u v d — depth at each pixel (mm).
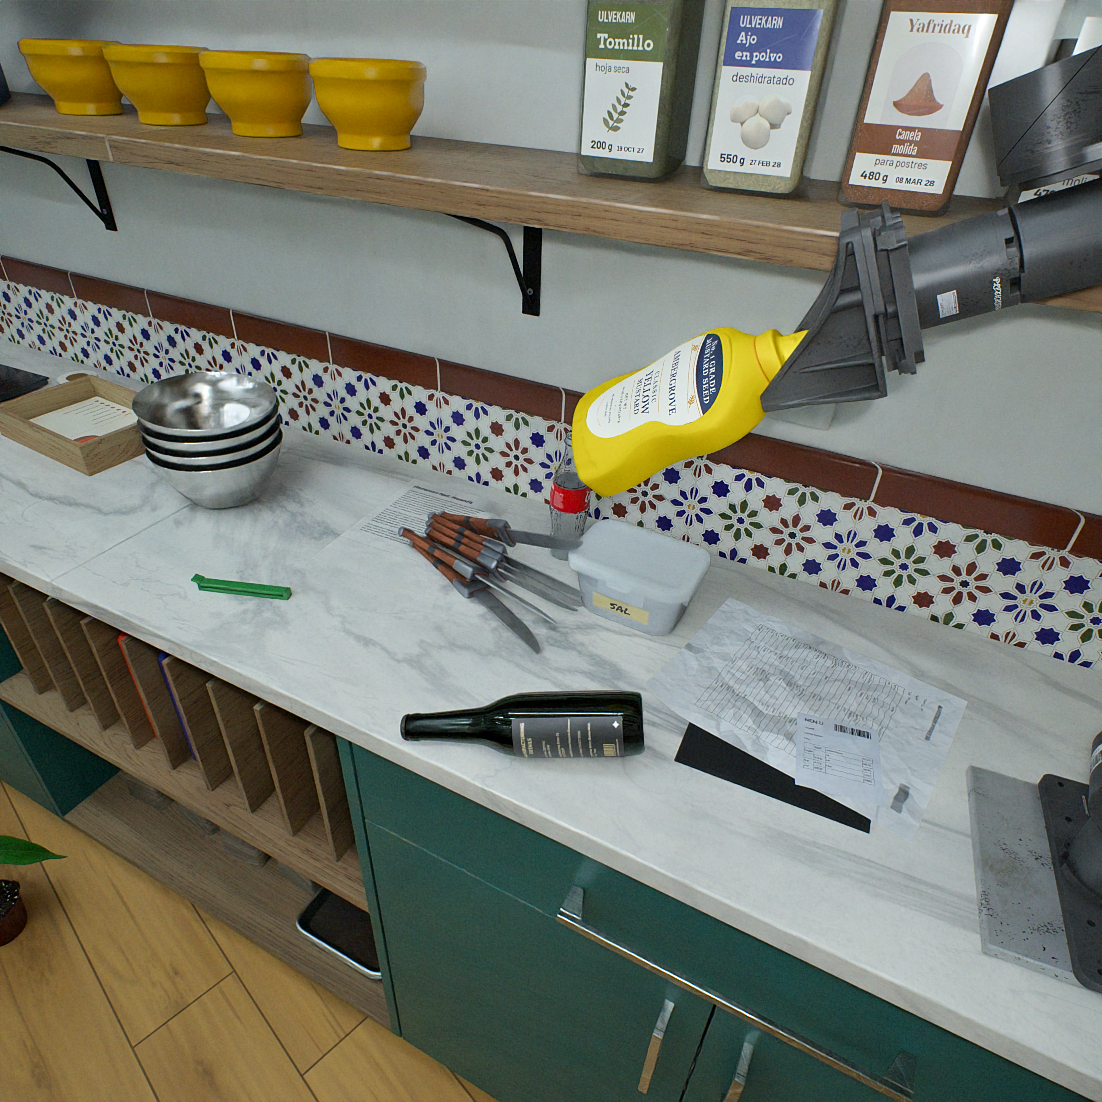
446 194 655
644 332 899
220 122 940
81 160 1196
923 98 545
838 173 724
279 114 821
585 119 661
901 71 543
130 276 1283
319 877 1038
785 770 705
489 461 1107
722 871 620
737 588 940
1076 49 494
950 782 704
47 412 1246
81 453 1085
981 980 555
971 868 631
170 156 779
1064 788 675
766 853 635
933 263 436
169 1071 1259
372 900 989
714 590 935
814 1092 721
